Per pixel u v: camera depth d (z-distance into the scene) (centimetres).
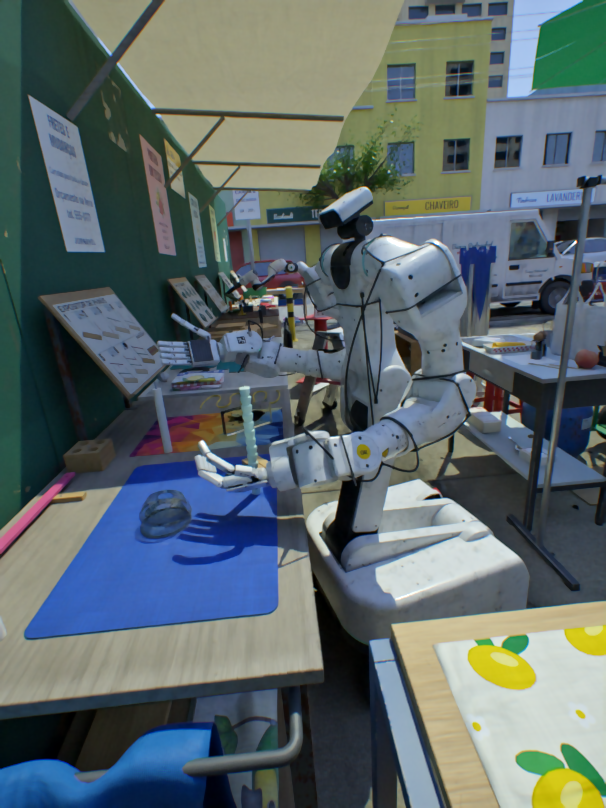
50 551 75.0
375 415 103.4
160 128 254.8
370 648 49.7
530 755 36.5
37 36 119.1
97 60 162.7
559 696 41.1
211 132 243.4
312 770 58.7
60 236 122.3
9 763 83.7
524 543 175.0
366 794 96.7
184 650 53.5
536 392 165.1
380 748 52.6
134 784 43.3
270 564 67.5
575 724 38.6
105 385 144.3
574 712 39.6
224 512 82.9
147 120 227.1
